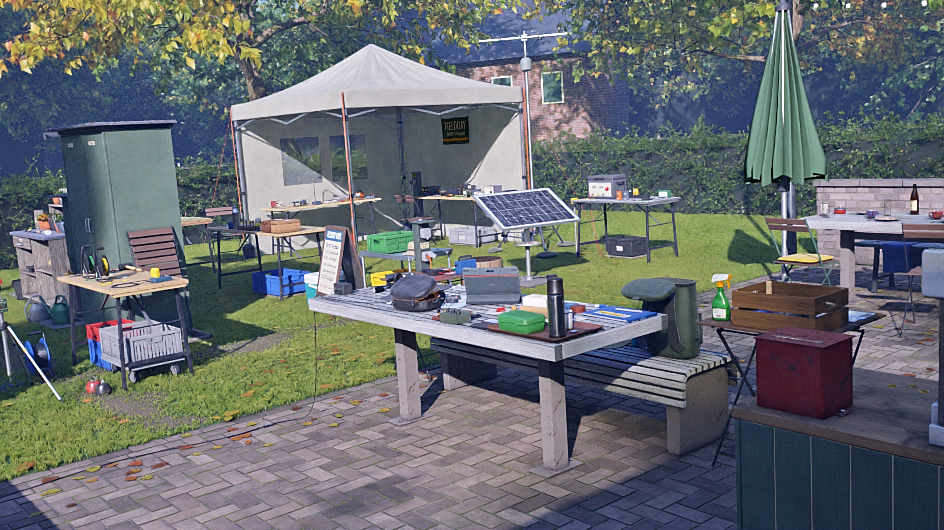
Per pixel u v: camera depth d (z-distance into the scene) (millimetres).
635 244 11107
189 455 5007
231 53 18654
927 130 12573
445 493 4240
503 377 6180
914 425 2314
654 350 4726
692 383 4547
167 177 8140
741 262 10345
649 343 4752
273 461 4813
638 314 4270
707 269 9921
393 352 7036
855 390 2629
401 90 11564
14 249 14135
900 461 2203
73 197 8608
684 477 4254
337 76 12578
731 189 15317
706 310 7949
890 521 2245
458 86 12487
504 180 13520
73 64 21726
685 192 16040
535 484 4286
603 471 4384
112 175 7826
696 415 4589
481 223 14084
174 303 8266
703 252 11304
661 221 14928
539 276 10026
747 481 2549
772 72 8039
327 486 4418
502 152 13464
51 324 9105
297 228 9579
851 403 2487
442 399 5750
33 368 6930
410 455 4781
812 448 2378
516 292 4801
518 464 4546
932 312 7335
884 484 2242
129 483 4636
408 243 8167
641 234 13329
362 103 11188
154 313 8152
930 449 2147
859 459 2282
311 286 9186
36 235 9880
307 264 12453
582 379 4924
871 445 2253
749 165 8196
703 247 11814
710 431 4680
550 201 9916
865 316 4111
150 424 5611
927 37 46620
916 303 7692
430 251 7669
